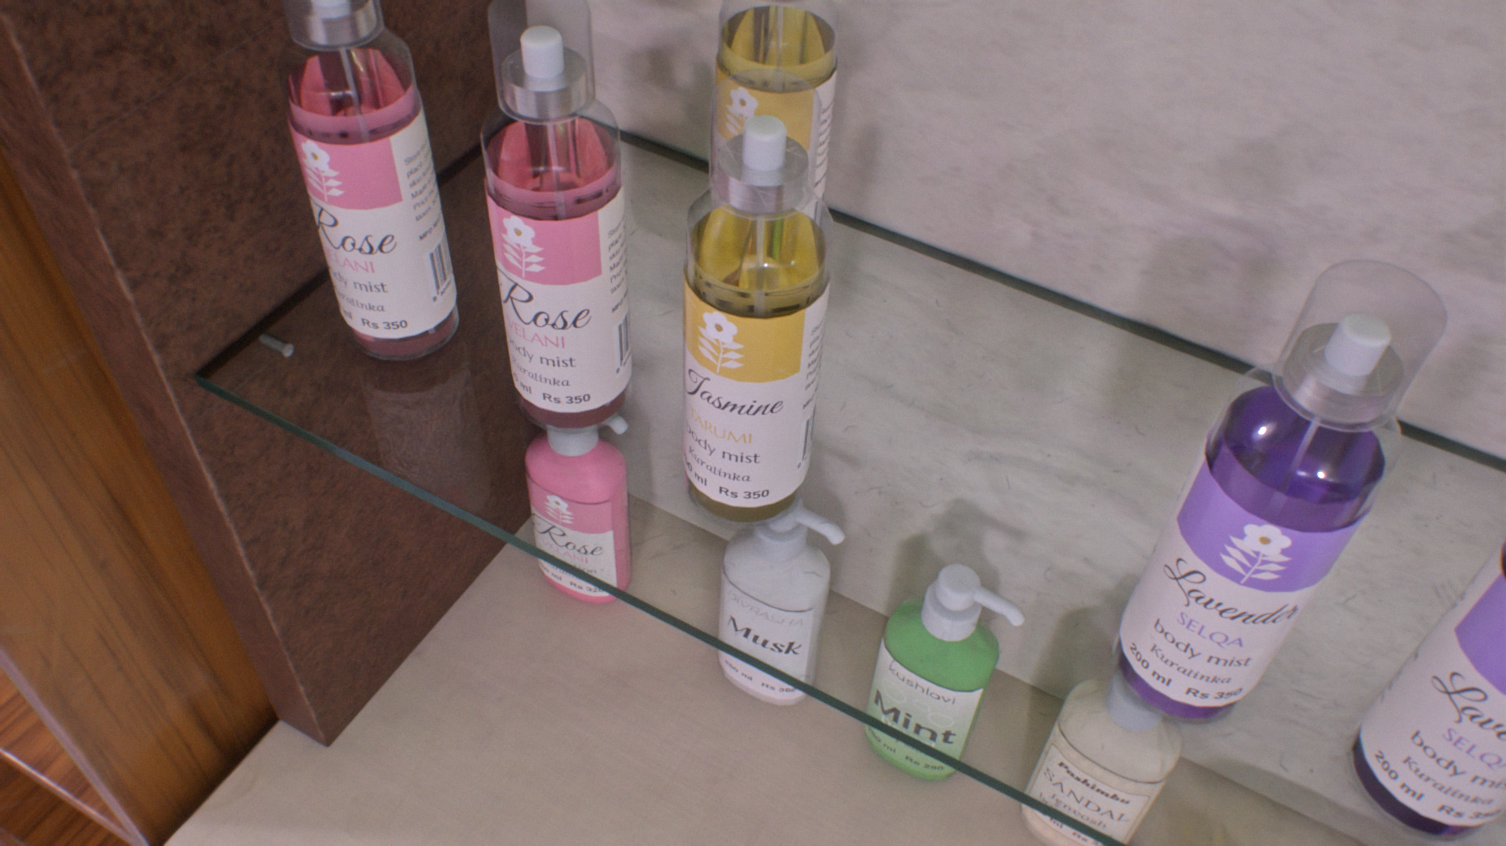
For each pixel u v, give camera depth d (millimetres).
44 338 529
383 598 732
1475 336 493
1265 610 374
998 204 565
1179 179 513
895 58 542
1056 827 698
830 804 734
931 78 540
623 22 605
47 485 562
